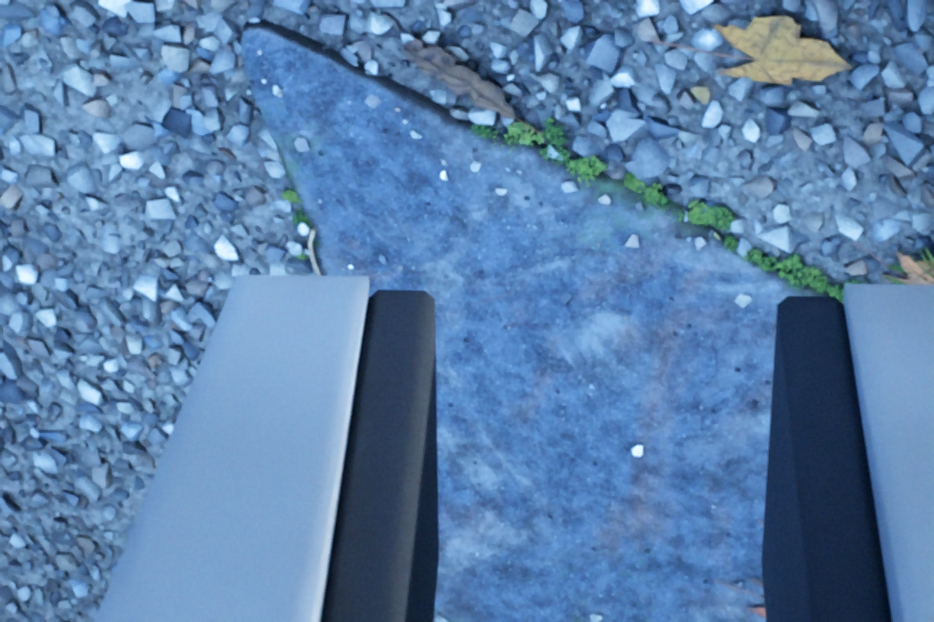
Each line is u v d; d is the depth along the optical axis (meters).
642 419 1.513
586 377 1.508
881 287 0.079
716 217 1.418
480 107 1.423
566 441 1.541
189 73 1.485
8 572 1.787
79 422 1.675
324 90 1.450
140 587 0.065
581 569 1.597
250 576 0.066
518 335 1.506
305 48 1.439
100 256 1.590
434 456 0.081
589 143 1.423
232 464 0.070
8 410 1.695
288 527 0.068
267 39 1.443
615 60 1.383
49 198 1.574
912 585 0.065
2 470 1.727
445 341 1.527
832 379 0.076
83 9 1.478
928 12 1.311
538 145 1.432
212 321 1.582
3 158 1.567
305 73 1.448
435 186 1.464
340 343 0.077
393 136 1.453
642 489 1.544
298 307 0.079
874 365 0.075
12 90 1.533
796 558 0.071
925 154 1.355
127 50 1.489
